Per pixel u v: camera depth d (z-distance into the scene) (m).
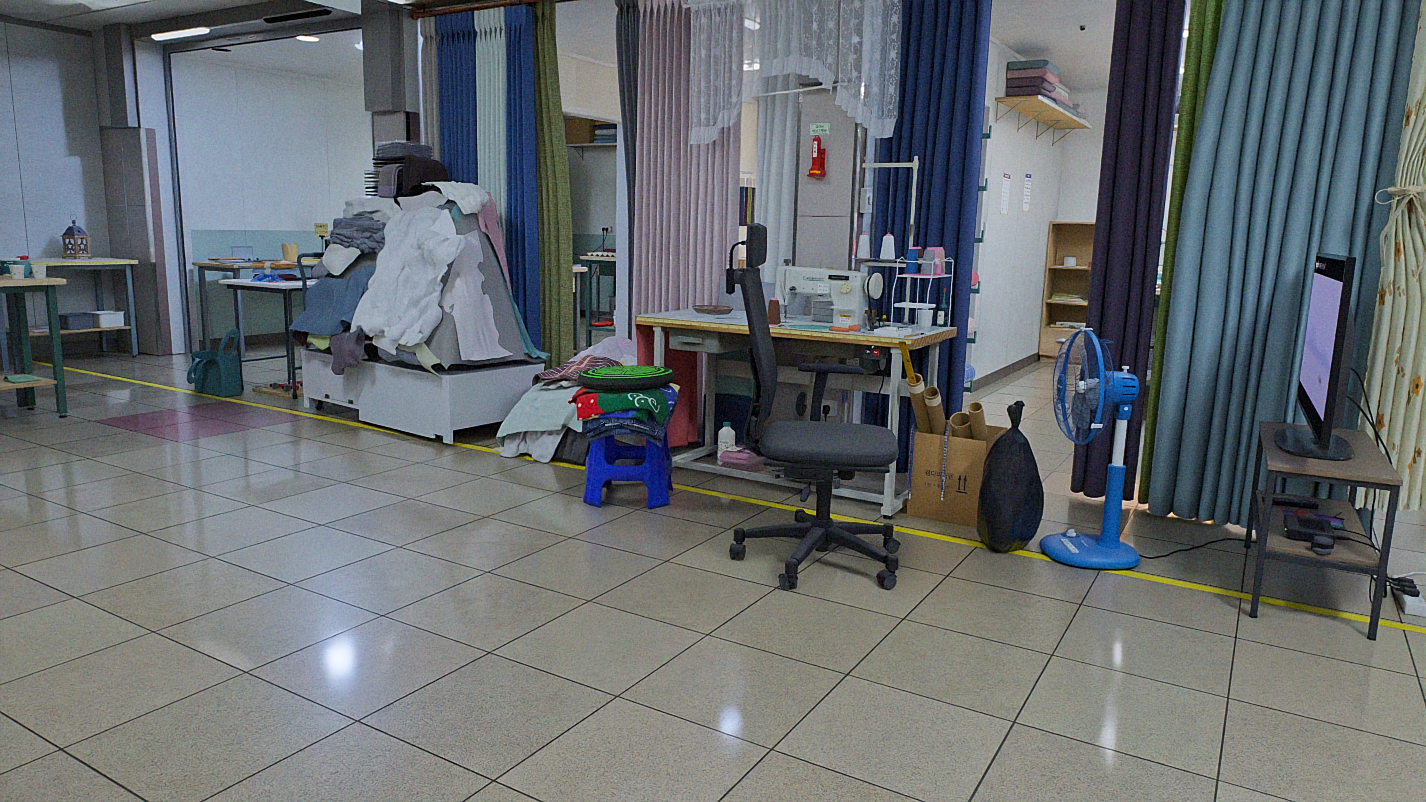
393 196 5.745
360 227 5.452
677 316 4.385
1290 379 3.688
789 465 3.065
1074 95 8.682
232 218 8.400
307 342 5.706
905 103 4.303
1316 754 2.182
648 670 2.516
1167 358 3.888
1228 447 3.808
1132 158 3.947
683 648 2.652
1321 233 3.579
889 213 4.416
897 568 3.125
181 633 2.672
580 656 2.588
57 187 7.654
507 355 5.125
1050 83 6.913
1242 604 3.068
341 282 5.469
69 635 2.643
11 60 7.285
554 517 3.805
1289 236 3.598
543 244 5.729
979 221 6.689
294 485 4.171
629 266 5.367
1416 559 3.544
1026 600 3.058
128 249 7.900
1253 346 3.749
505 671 2.491
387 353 5.037
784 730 2.232
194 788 1.952
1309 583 3.270
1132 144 3.936
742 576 3.210
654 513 3.893
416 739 2.155
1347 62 3.443
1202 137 3.692
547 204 5.661
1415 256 3.340
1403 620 2.968
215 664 2.492
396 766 2.047
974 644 2.722
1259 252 3.668
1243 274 3.743
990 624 2.864
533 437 4.726
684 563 3.321
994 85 6.623
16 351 5.636
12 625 2.697
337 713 2.260
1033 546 3.589
